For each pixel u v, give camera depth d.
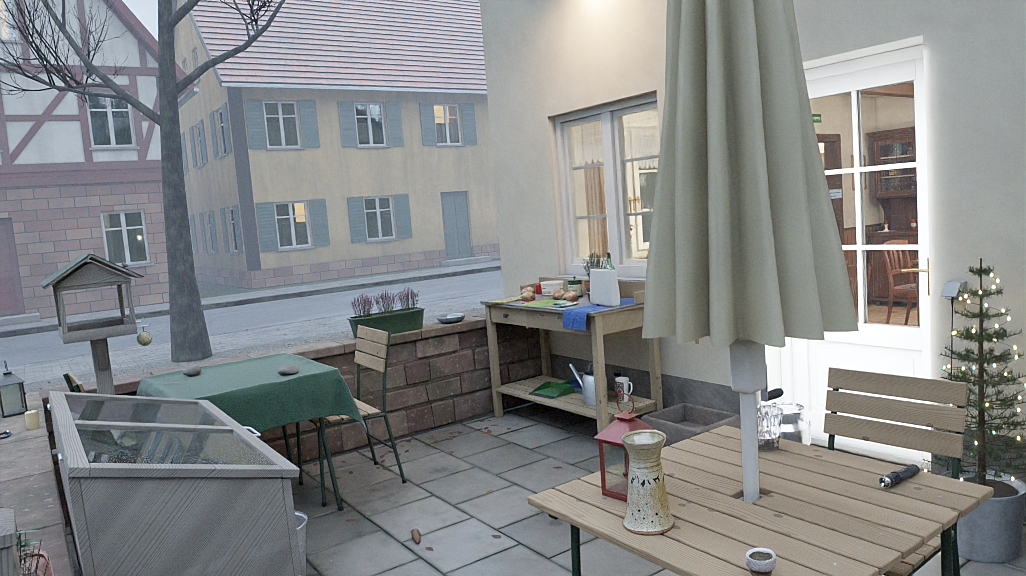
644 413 4.895
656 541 1.561
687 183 1.593
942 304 3.214
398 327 4.910
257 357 4.211
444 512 3.631
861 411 2.312
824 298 1.604
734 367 1.727
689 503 1.744
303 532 2.994
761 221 1.517
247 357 4.422
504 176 5.882
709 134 1.536
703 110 1.611
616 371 4.760
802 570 1.386
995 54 2.907
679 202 1.590
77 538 1.636
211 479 1.805
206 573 1.805
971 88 2.999
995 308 3.034
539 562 3.031
